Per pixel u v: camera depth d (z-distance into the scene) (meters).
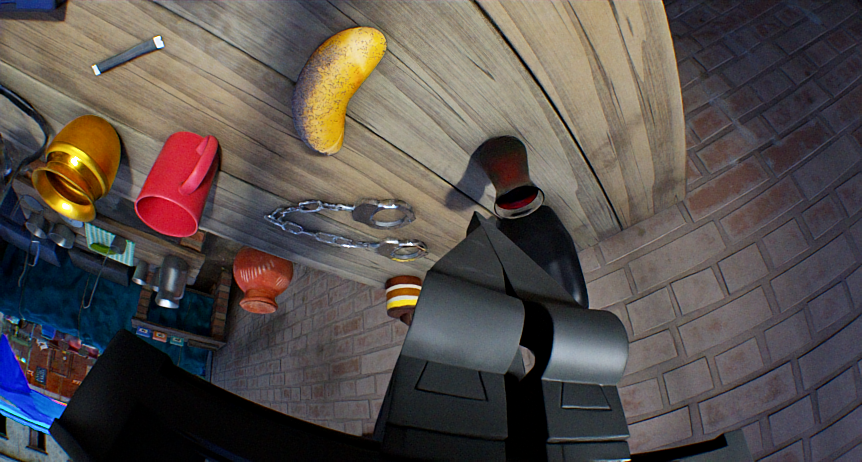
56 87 0.172
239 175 0.366
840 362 0.202
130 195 0.350
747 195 0.466
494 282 0.073
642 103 0.330
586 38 0.258
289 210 0.422
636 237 0.641
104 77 0.196
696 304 0.494
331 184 0.408
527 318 0.062
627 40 0.256
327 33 0.237
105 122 0.231
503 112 0.337
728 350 0.411
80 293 1.667
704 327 0.466
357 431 1.015
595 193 0.493
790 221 0.374
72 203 0.221
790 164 0.389
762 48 0.458
